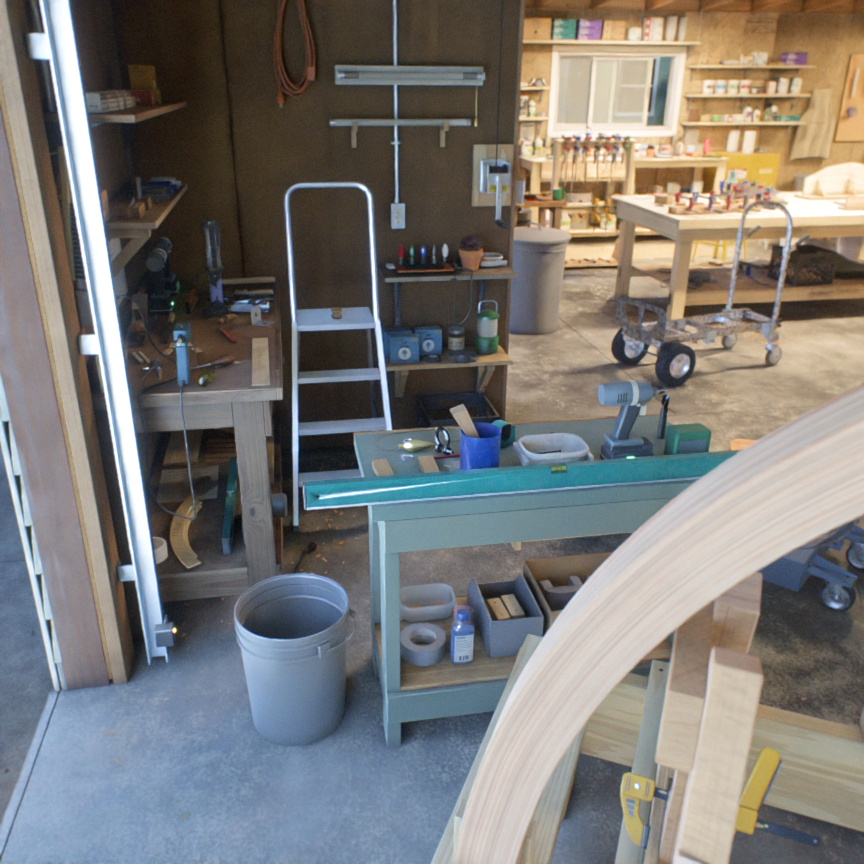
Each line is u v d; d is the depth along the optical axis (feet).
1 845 6.305
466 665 7.254
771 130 30.963
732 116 29.849
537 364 17.025
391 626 6.720
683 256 18.863
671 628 2.929
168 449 11.036
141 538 7.715
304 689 6.968
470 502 6.318
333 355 12.408
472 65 11.151
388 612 6.661
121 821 6.506
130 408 7.102
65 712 7.614
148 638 8.139
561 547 10.342
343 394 12.683
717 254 27.914
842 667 8.267
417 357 11.906
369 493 6.195
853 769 5.665
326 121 11.100
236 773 6.953
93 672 7.860
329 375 10.573
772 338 16.727
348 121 10.902
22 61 5.929
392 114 11.214
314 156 11.248
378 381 12.701
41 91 6.804
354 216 11.657
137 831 6.420
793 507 2.610
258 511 8.228
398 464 6.892
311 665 6.887
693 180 30.898
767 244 28.728
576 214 29.603
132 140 10.775
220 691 7.878
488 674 7.147
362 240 11.809
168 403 7.526
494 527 6.447
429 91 11.183
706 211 18.963
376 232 11.800
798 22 29.584
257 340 8.967
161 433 11.706
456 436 7.442
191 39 10.443
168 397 7.503
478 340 12.299
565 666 3.156
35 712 7.613
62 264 6.614
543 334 19.047
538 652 3.376
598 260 26.148
